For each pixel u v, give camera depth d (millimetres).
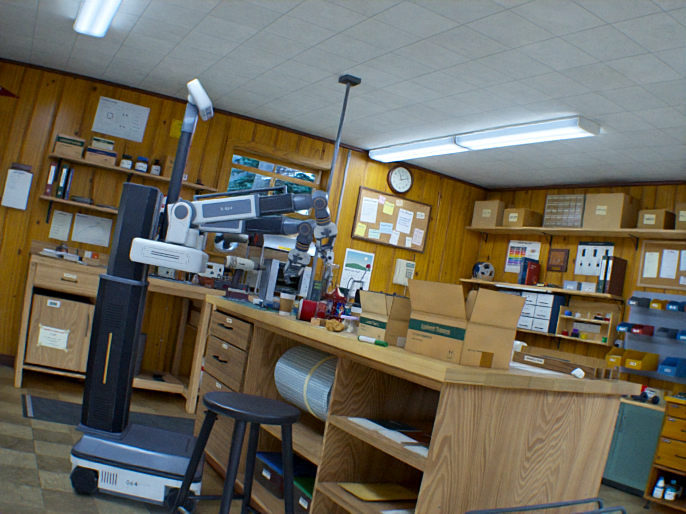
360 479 2351
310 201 2596
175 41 3693
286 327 2590
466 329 1857
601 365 2131
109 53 4064
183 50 3850
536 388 1874
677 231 4279
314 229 2671
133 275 2649
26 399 3716
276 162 5645
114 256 2640
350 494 2175
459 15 2739
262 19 3185
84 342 4208
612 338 4862
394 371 1997
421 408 2463
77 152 4569
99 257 4840
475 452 1840
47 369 4074
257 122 5404
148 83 4738
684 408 3578
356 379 2324
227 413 1970
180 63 4132
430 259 6310
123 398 2634
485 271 6260
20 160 4514
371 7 2836
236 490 3034
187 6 3115
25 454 2741
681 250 4465
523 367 2174
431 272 6318
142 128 4971
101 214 4853
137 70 4413
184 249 2504
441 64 3408
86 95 4734
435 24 2894
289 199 2594
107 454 2498
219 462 3066
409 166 6123
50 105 4598
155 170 4921
